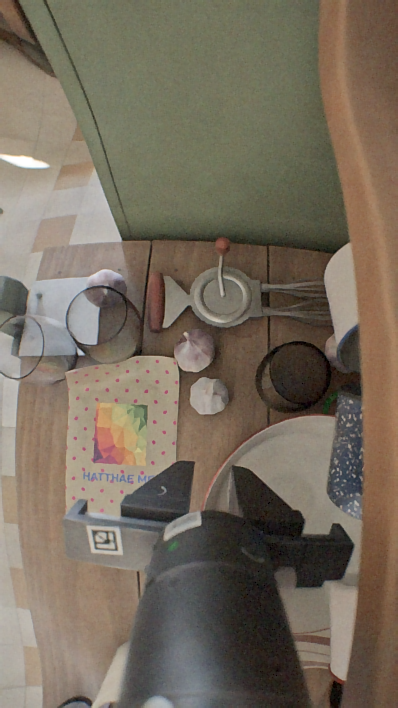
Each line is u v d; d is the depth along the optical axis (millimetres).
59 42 164
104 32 159
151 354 401
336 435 205
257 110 211
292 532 151
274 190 336
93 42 163
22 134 1247
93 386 381
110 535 129
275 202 359
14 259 1199
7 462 1133
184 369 384
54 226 1241
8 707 1015
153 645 65
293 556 142
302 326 434
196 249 422
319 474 408
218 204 364
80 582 360
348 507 193
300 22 154
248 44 161
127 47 163
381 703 67
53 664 337
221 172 303
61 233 1245
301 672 68
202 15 152
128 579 371
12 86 1263
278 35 158
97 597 361
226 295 392
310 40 160
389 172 82
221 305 390
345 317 195
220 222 405
